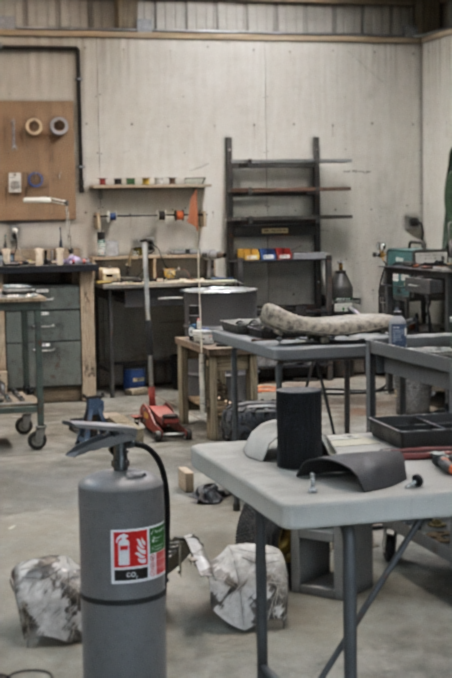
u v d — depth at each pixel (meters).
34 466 6.645
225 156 9.707
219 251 9.380
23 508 5.702
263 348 4.948
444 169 9.770
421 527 4.564
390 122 10.036
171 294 9.105
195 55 9.584
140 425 7.865
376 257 10.095
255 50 9.703
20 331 8.730
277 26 9.940
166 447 7.117
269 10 9.902
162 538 3.208
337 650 2.662
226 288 8.799
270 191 9.594
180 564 4.069
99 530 3.137
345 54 9.894
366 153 10.004
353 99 9.941
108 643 3.155
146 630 3.170
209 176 9.687
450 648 3.803
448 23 10.036
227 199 9.696
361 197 10.022
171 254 9.580
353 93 9.937
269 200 9.826
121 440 3.188
